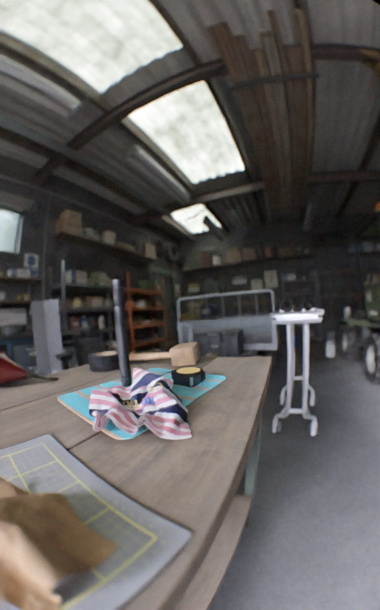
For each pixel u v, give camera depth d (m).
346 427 1.164
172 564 0.072
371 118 1.214
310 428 1.198
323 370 2.580
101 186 3.258
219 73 1.009
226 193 3.420
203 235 6.237
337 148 2.051
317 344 4.454
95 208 3.436
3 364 0.404
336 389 1.871
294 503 0.670
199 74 1.031
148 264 4.961
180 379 0.446
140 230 4.672
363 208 3.721
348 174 2.369
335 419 1.321
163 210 3.747
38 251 2.469
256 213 4.780
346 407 1.446
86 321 2.883
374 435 0.938
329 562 0.285
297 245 5.012
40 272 2.512
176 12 0.459
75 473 0.161
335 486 0.679
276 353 4.141
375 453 0.773
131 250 4.044
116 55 0.872
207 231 5.992
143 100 1.309
